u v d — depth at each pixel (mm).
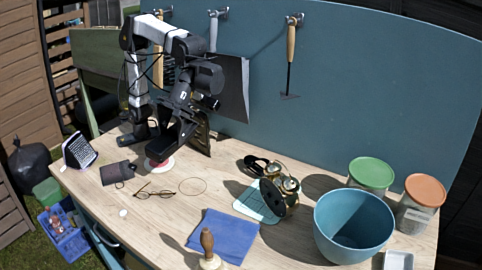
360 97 708
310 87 780
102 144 980
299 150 891
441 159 629
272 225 675
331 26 670
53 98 2344
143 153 938
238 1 782
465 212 1026
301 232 652
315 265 563
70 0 2418
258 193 774
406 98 633
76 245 1371
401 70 613
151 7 980
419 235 599
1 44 1646
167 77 1009
